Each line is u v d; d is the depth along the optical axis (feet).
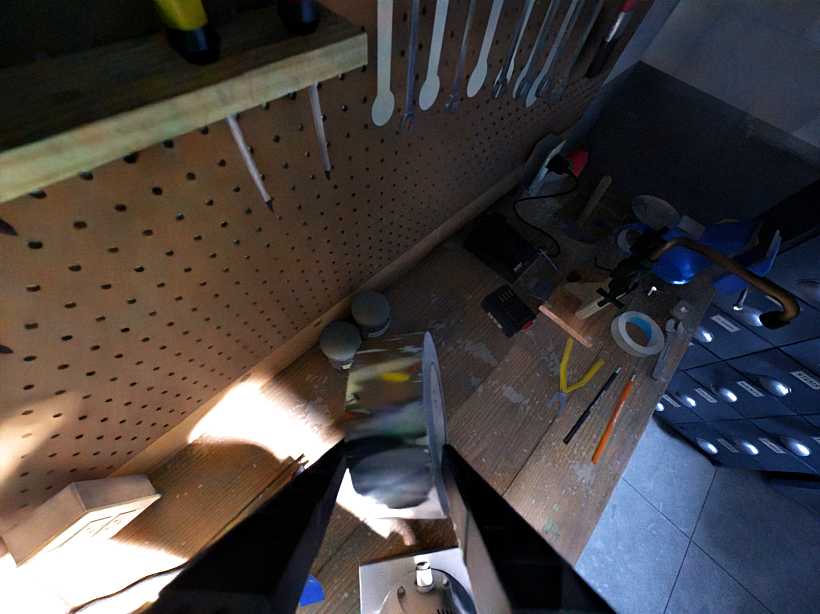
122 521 1.243
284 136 0.795
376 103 0.941
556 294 2.270
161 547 1.436
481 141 1.671
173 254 0.796
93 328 0.776
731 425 4.018
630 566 4.037
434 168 1.495
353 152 1.017
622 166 4.041
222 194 0.780
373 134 1.027
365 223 1.381
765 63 2.738
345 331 1.669
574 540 1.617
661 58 3.175
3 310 0.610
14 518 1.043
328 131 0.885
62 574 1.360
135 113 0.412
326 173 0.843
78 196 0.573
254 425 1.715
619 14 1.575
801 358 2.984
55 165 0.390
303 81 0.547
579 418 1.909
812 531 4.460
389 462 0.505
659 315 2.355
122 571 1.384
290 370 1.876
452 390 1.921
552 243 2.590
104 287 0.733
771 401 3.451
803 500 4.422
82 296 0.702
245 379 1.604
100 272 0.695
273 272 1.145
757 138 3.049
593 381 2.046
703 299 2.474
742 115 3.025
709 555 4.187
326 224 1.178
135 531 1.453
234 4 0.546
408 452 0.498
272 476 1.612
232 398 1.646
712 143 3.300
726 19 2.739
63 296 0.673
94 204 0.599
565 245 2.578
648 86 3.378
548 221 2.708
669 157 3.634
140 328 0.881
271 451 1.664
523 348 2.106
